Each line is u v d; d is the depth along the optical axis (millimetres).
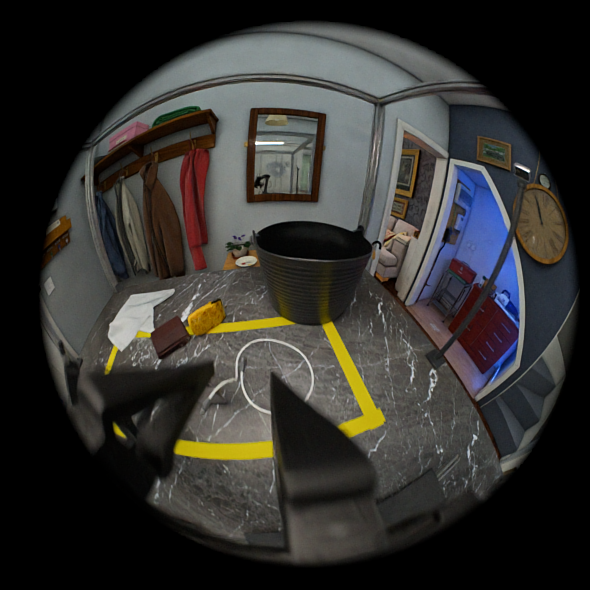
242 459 194
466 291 1679
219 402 266
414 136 802
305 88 502
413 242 1855
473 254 1489
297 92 519
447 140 795
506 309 908
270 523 84
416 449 205
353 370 381
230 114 527
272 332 459
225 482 143
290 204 1037
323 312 444
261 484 158
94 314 490
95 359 202
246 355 390
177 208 793
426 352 422
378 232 1348
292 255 617
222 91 379
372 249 407
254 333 449
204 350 379
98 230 288
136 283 944
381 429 259
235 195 893
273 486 158
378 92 531
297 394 61
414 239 1817
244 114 557
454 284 1882
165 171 601
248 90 434
